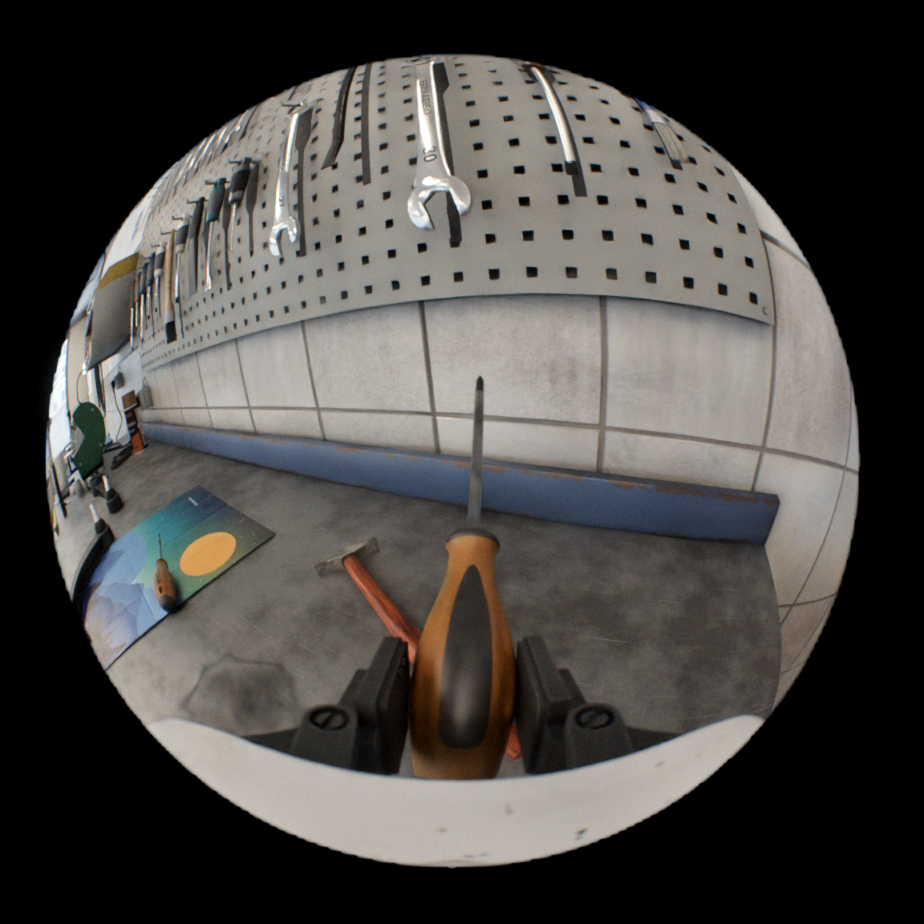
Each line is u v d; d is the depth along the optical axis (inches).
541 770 2.30
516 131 9.19
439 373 16.62
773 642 6.75
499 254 12.30
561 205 10.36
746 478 12.04
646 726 6.46
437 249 13.15
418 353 16.60
